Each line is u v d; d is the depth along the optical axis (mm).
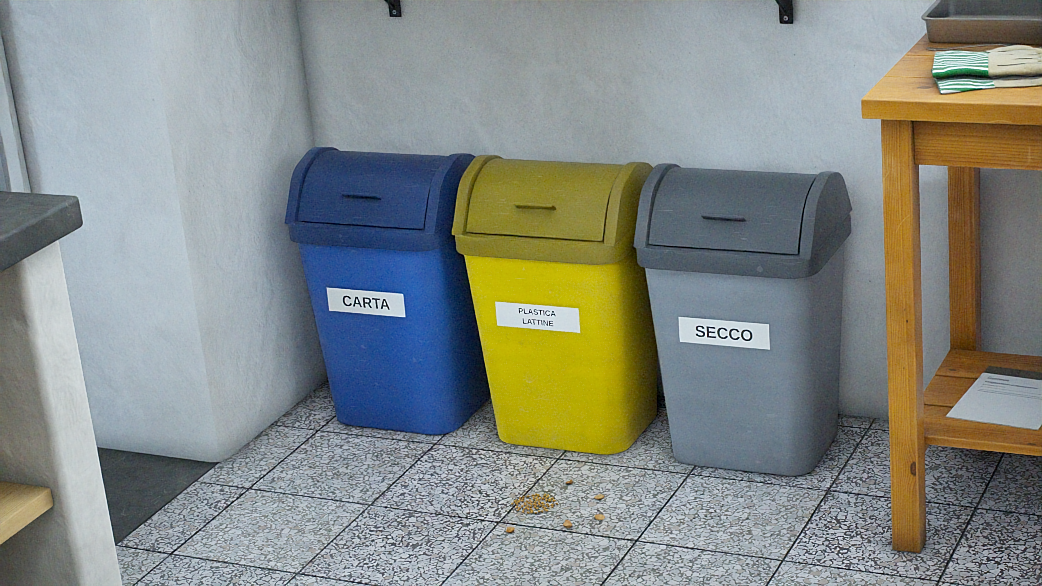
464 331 3728
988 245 3425
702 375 3437
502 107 3730
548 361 3560
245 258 3735
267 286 3813
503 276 3524
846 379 3634
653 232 3385
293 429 3829
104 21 3455
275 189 3813
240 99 3679
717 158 3582
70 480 2458
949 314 3502
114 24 3449
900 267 2995
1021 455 3446
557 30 3622
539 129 3714
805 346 3346
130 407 3762
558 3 3602
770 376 3381
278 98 3798
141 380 3725
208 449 3716
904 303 3014
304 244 3681
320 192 3667
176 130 3503
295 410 3912
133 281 3644
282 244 3851
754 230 3311
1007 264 3423
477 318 3599
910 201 2950
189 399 3691
